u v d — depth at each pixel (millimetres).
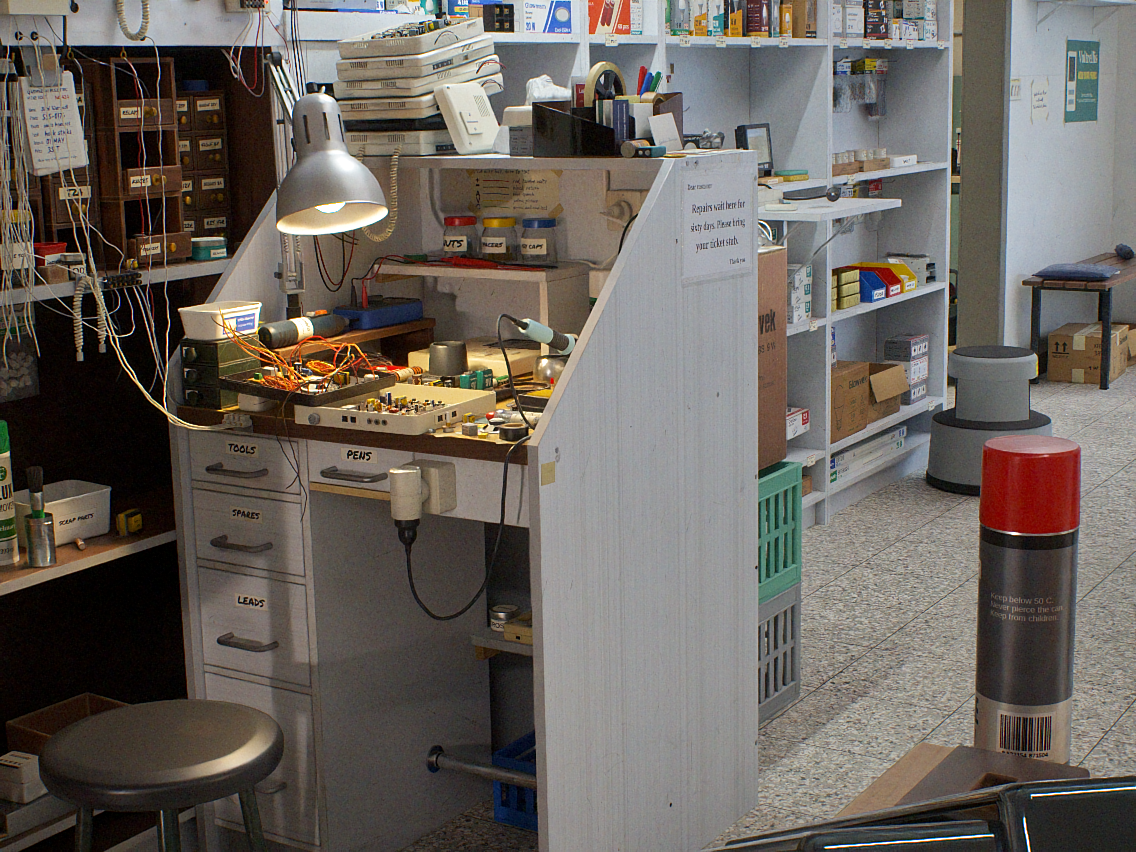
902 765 1000
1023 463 891
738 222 2830
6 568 2595
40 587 2884
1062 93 7349
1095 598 4246
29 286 2495
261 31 2872
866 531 4921
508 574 3281
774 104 4853
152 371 3056
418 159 2897
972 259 6879
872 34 5072
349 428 2532
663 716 2761
